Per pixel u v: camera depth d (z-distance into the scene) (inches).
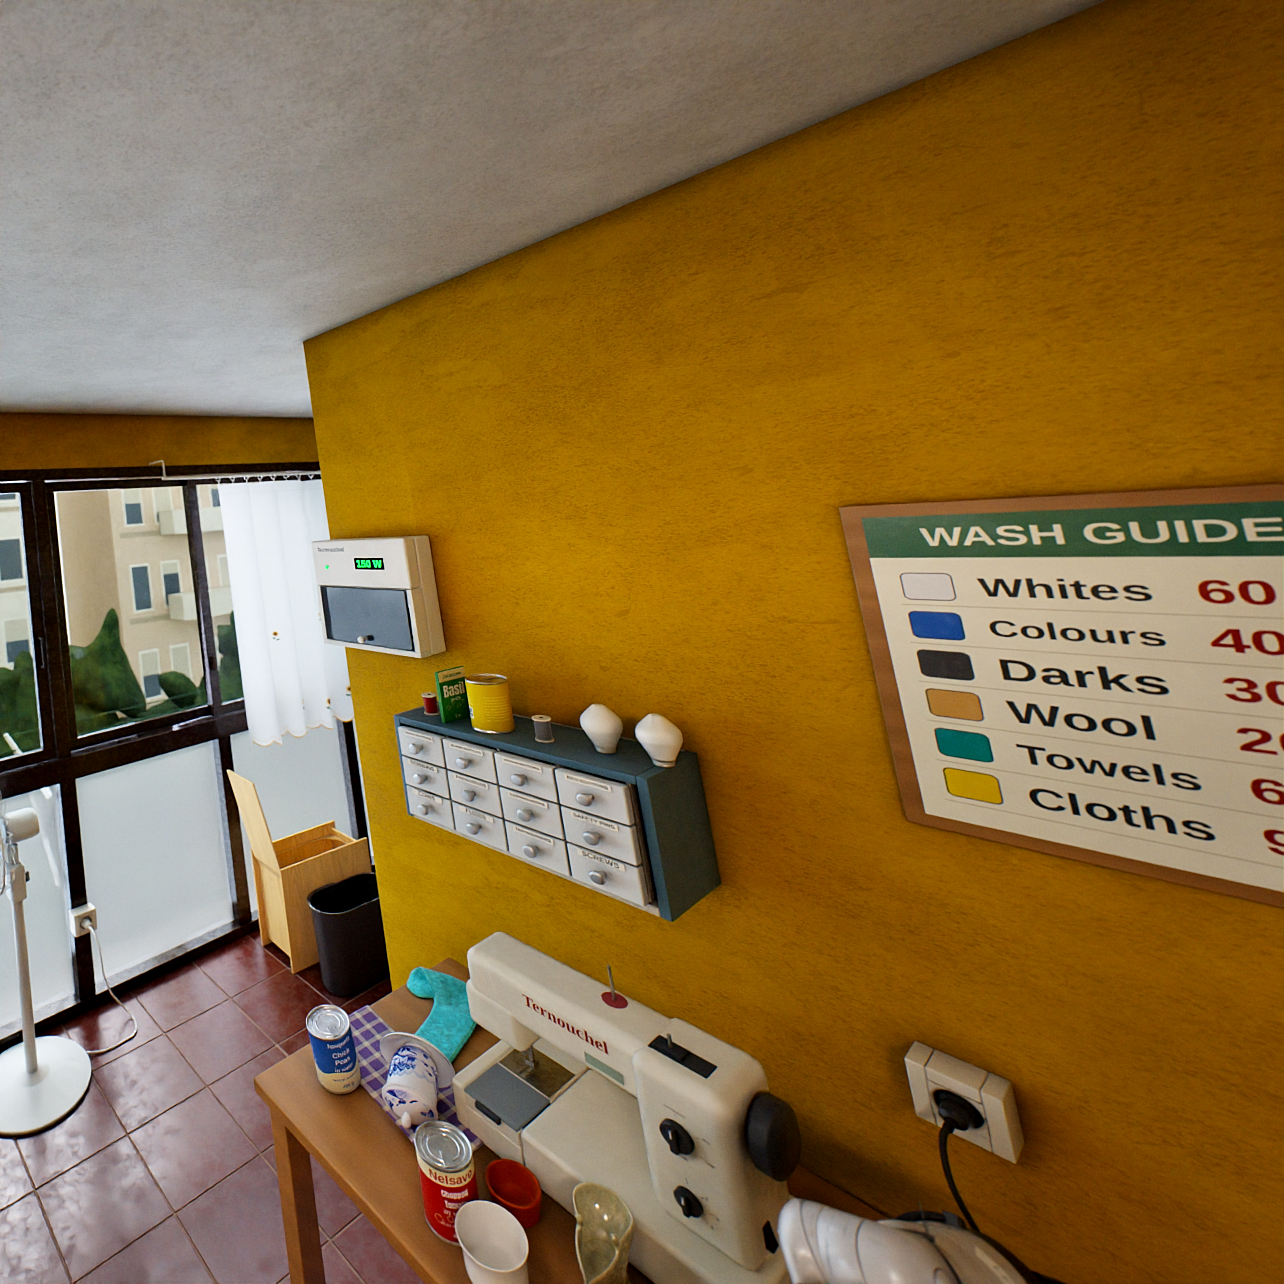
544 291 48.73
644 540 43.81
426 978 52.78
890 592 33.80
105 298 53.14
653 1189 33.24
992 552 30.89
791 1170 29.86
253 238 44.22
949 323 32.06
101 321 58.79
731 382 39.45
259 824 96.38
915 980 34.03
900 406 33.58
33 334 60.87
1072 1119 29.99
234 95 29.29
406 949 62.77
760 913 39.41
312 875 96.64
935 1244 21.26
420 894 61.04
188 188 36.99
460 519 55.62
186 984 92.77
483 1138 39.53
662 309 42.34
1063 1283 23.10
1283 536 24.90
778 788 38.42
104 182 35.61
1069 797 29.33
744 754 39.72
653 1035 34.54
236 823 105.26
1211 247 26.18
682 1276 30.70
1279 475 25.19
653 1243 31.71
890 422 33.90
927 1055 33.17
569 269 47.14
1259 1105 26.10
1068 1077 30.03
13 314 55.07
